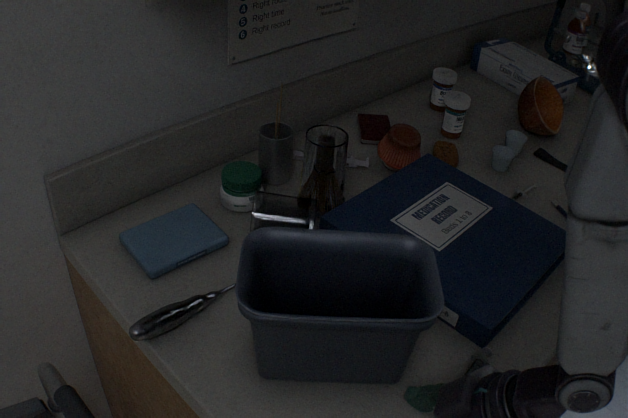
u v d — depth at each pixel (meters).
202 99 0.947
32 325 0.909
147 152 0.893
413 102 1.253
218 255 0.842
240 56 0.949
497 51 1.359
